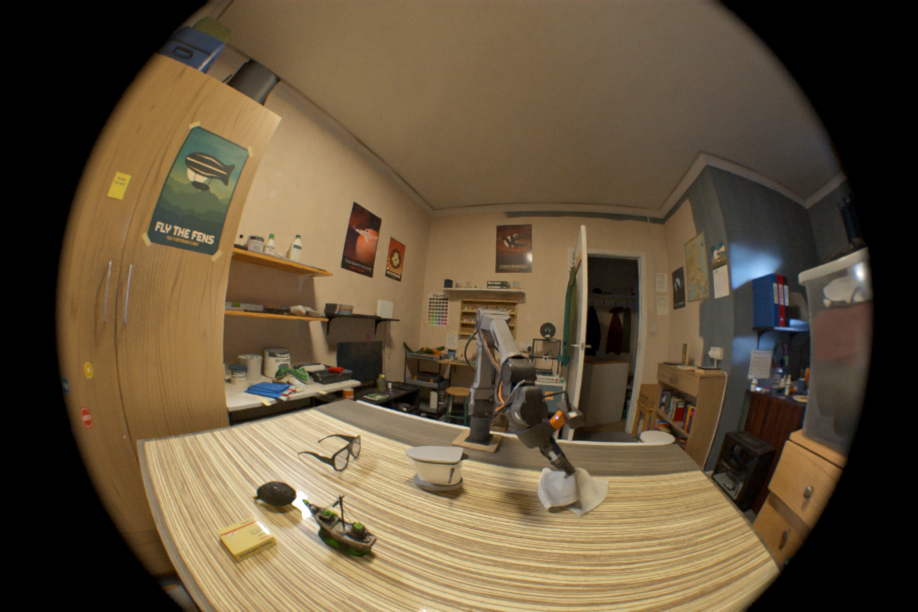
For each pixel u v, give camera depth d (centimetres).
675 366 164.9
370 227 213.8
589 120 129.4
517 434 48.2
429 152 193.6
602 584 18.4
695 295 167.5
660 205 214.3
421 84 114.1
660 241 229.4
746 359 102.4
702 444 110.6
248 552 15.3
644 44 49.3
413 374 305.1
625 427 246.2
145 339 30.6
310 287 158.2
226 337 98.5
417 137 172.0
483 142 176.4
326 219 164.2
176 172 31.6
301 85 94.4
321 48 68.5
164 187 29.1
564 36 65.1
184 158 32.4
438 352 279.1
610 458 62.2
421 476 50.0
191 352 47.9
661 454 58.0
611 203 241.4
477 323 76.8
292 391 97.7
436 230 319.6
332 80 98.3
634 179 185.0
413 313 299.4
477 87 116.6
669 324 223.0
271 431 59.6
